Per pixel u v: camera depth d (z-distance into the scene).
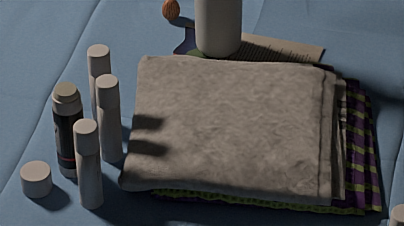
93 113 0.963
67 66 1.041
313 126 0.919
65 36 1.082
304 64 0.994
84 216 0.886
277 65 0.982
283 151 0.893
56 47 1.068
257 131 0.913
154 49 1.069
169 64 0.984
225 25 1.025
